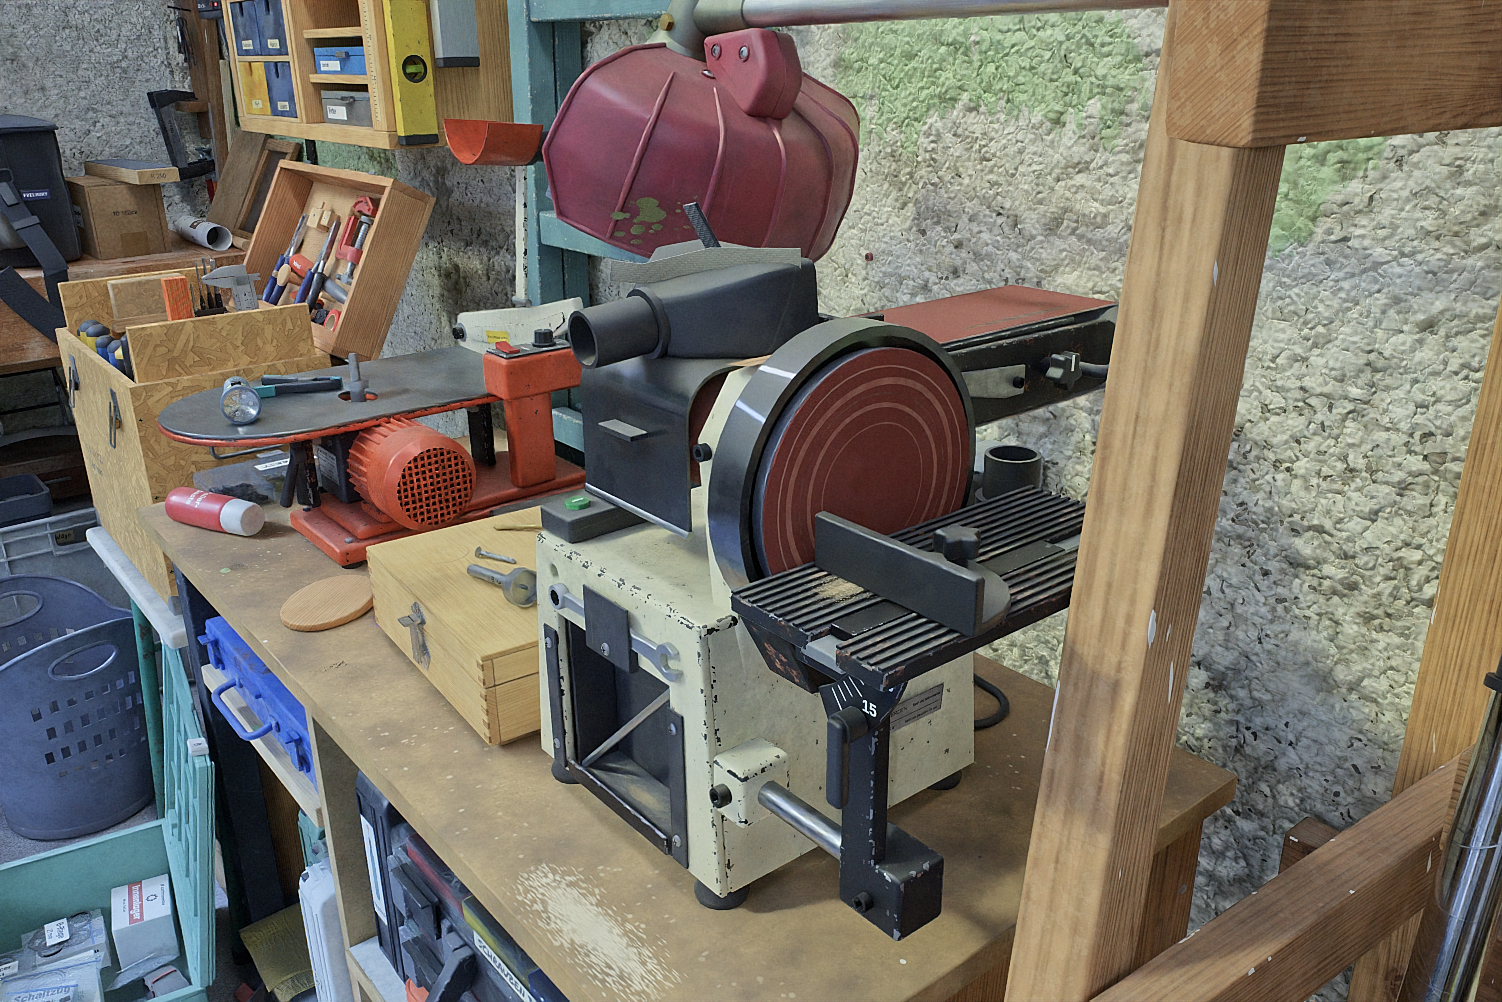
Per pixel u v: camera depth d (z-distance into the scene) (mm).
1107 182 964
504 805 843
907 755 808
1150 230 520
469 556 1037
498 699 884
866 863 602
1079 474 1051
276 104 1835
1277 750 966
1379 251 811
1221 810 1021
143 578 1660
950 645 522
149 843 1745
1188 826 835
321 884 1218
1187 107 501
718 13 961
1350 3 488
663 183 915
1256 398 906
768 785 687
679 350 692
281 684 1265
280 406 1269
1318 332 858
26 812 1961
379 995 1142
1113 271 976
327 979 1235
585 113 900
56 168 2169
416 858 1024
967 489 682
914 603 541
